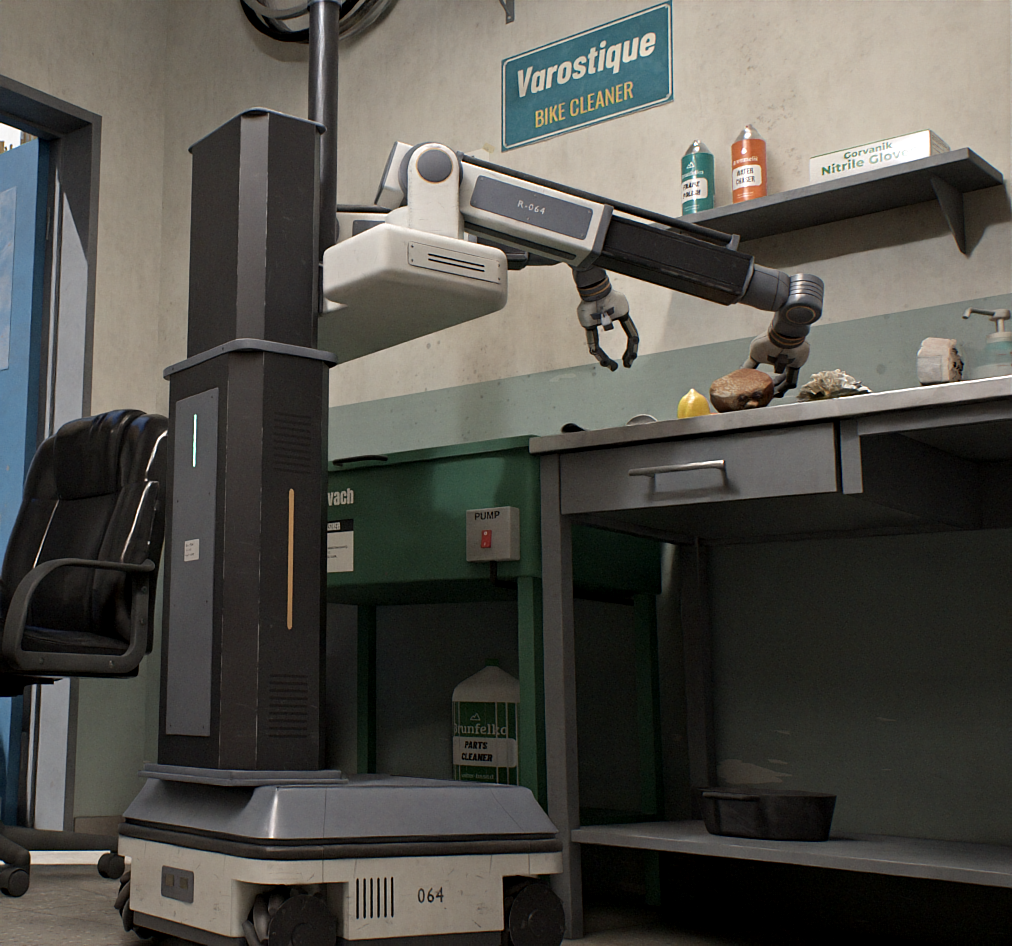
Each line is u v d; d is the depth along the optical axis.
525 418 3.425
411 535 2.924
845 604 2.865
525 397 3.433
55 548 3.525
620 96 3.375
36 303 4.291
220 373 2.260
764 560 2.985
